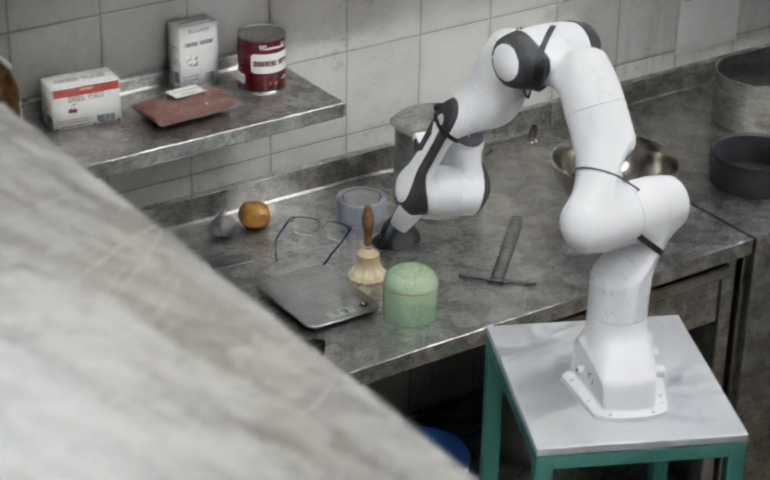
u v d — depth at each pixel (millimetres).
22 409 656
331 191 4360
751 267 4284
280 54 3976
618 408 3462
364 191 4269
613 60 4790
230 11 4084
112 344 803
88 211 1062
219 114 3898
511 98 3595
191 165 4179
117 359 783
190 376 816
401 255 4087
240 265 4033
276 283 3927
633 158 4399
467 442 4706
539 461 3380
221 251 4088
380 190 4264
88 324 816
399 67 4407
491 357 3730
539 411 3478
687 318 4210
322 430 839
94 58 3938
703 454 3429
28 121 3848
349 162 4392
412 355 3731
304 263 4046
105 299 876
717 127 4725
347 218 4204
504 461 4635
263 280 3938
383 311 3842
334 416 876
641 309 3478
